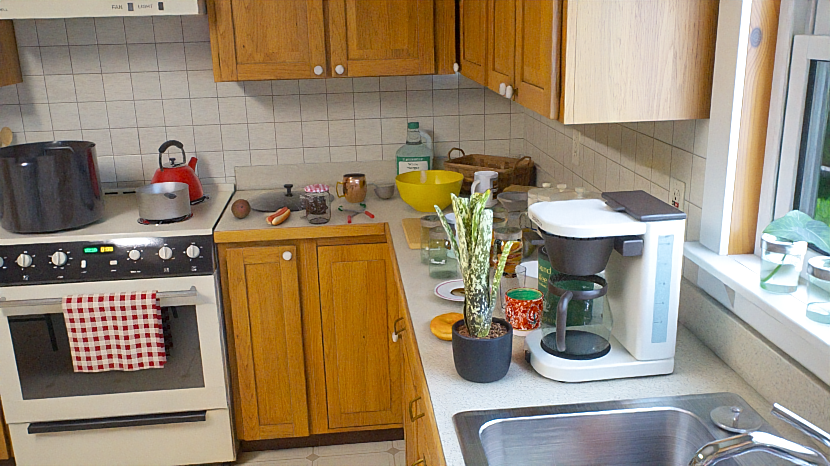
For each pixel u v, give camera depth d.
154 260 2.545
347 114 3.113
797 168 1.408
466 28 2.547
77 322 2.485
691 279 1.696
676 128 1.732
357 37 2.717
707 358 1.554
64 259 2.503
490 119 3.179
